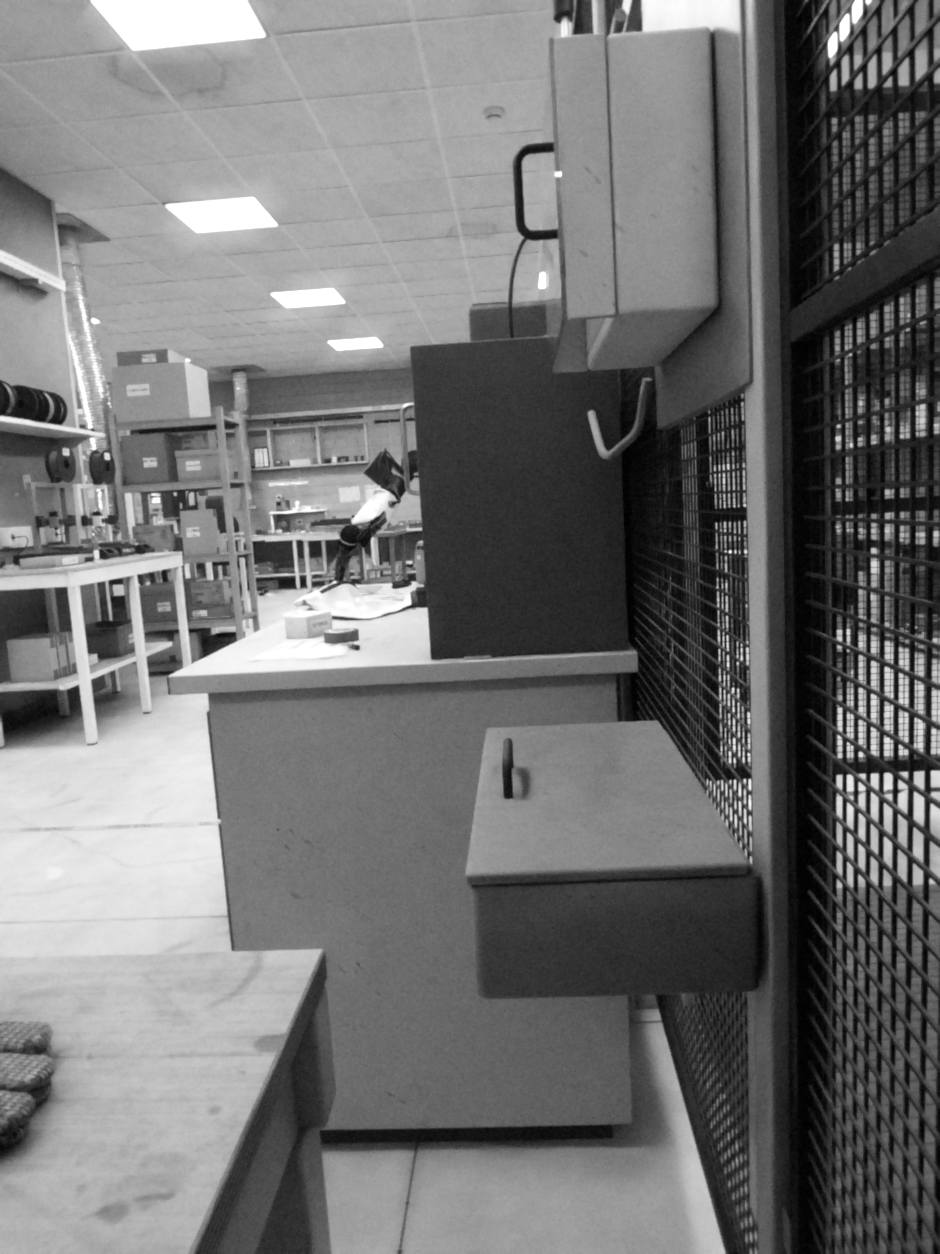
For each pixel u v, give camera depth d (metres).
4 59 3.700
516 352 1.245
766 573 0.658
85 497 5.573
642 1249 1.209
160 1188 0.326
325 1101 0.481
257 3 3.421
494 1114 1.407
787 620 0.653
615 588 1.283
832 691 0.596
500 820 0.824
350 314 8.989
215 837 2.901
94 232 5.938
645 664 1.546
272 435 12.814
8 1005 0.459
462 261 7.284
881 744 0.519
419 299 8.518
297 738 1.339
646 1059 1.622
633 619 1.646
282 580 13.164
